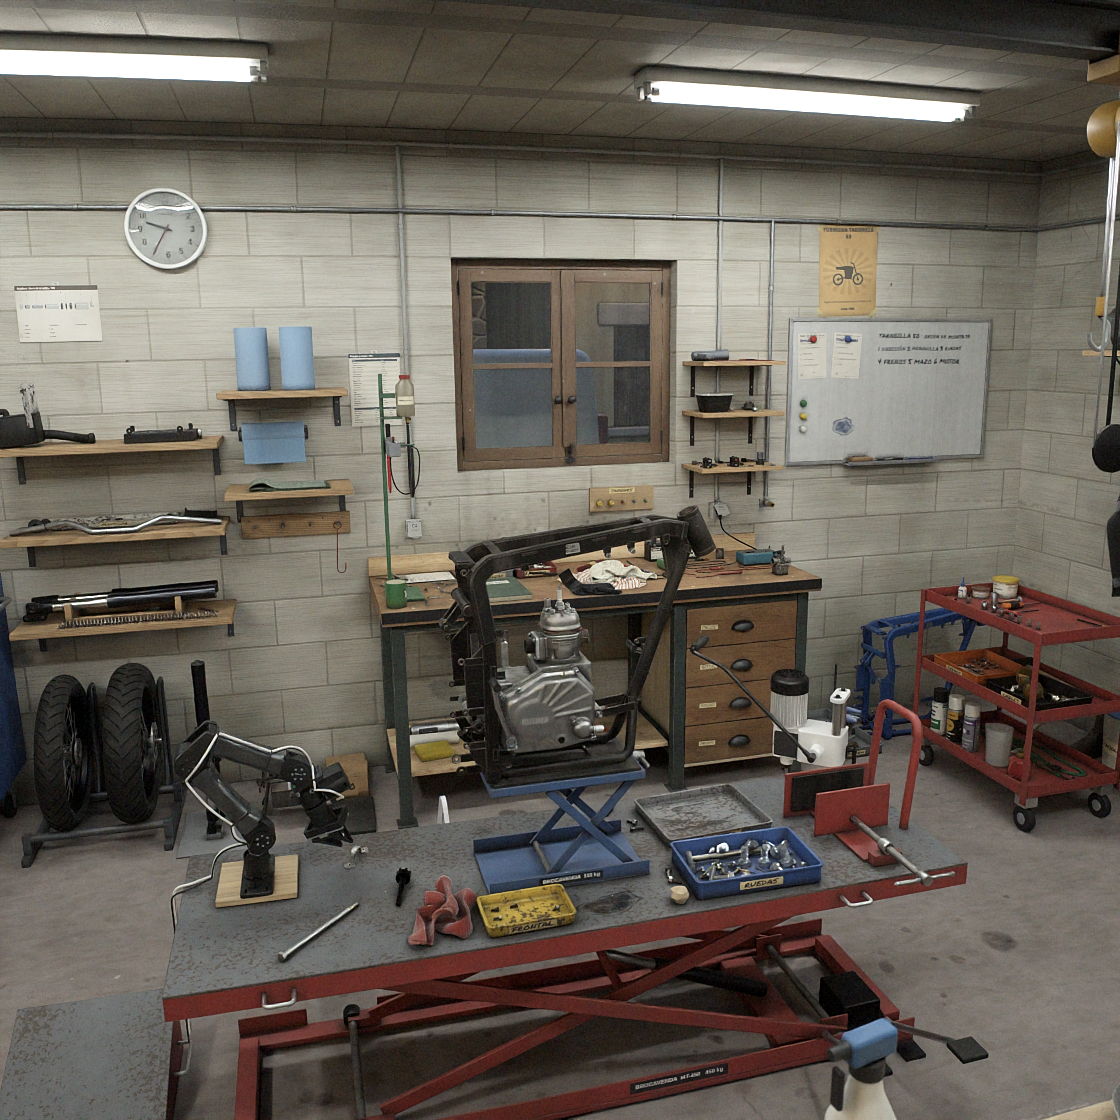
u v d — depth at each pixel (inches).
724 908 89.46
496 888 90.98
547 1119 91.32
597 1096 92.29
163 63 107.09
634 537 90.24
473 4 97.95
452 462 165.84
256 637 162.91
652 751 178.05
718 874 94.05
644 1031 104.36
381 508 164.21
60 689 140.30
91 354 147.87
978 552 197.63
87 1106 88.81
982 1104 92.75
